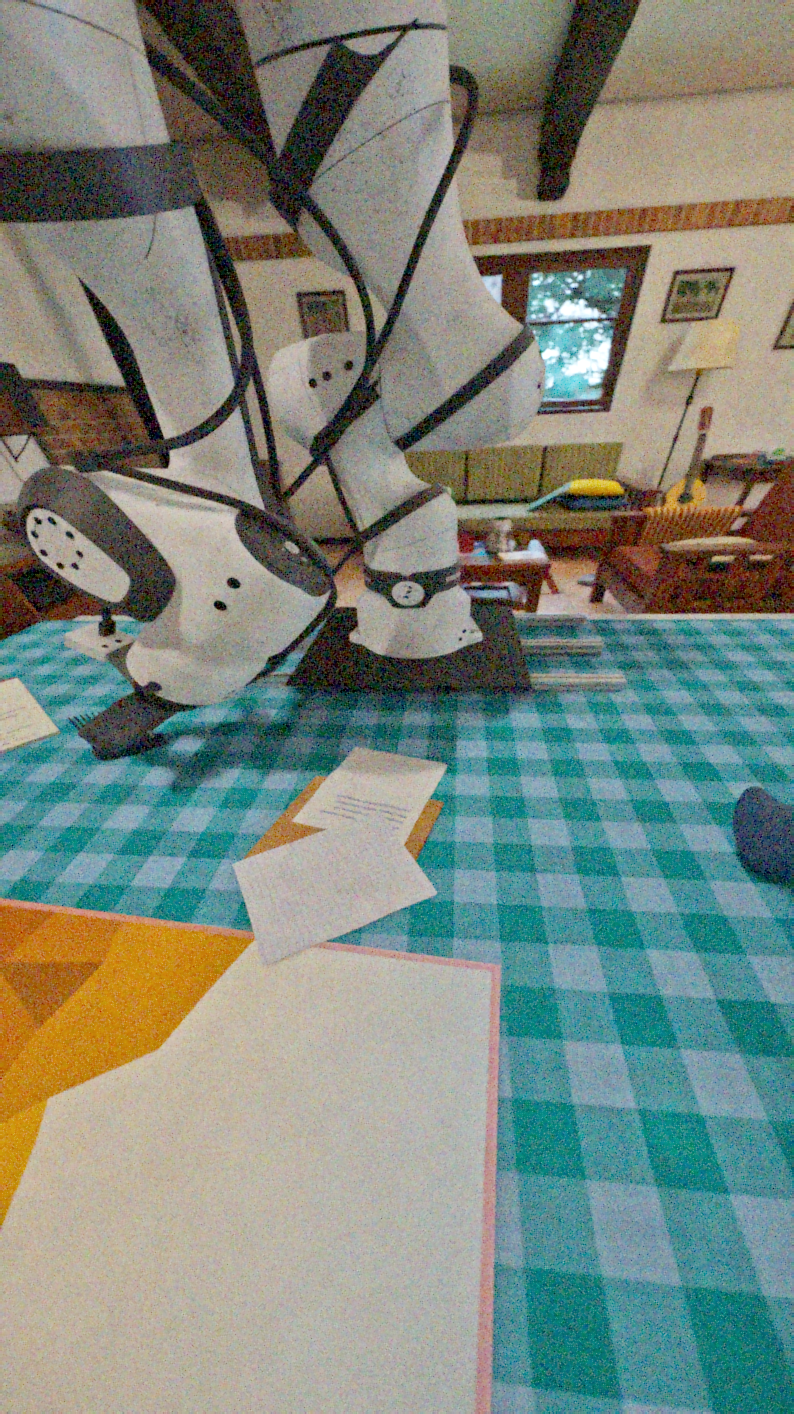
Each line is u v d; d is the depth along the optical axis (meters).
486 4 1.656
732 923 0.298
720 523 2.223
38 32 0.147
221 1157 0.209
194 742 0.488
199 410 0.291
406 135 0.256
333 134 0.252
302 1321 0.170
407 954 0.285
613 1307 0.172
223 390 0.284
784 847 0.292
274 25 0.227
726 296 2.716
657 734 0.472
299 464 3.592
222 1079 0.234
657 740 0.463
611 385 3.118
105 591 0.265
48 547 0.256
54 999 0.269
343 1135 0.214
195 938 0.298
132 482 0.252
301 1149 0.210
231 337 0.275
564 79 1.824
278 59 0.236
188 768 0.451
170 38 1.529
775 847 0.296
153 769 0.452
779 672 0.571
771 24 1.795
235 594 0.255
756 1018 0.252
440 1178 0.201
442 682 0.534
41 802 0.417
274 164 0.248
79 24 0.151
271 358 3.077
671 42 1.864
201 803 0.409
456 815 0.386
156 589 0.260
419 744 0.471
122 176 0.181
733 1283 0.176
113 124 0.172
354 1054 0.241
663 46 1.883
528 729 0.487
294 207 0.290
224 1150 0.211
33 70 0.152
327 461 0.427
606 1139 0.212
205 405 0.288
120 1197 0.199
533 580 2.181
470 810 0.391
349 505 3.822
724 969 0.274
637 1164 0.205
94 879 0.344
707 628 0.690
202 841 0.372
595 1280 0.178
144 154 0.183
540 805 0.393
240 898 0.326
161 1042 0.249
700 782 0.410
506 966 0.280
